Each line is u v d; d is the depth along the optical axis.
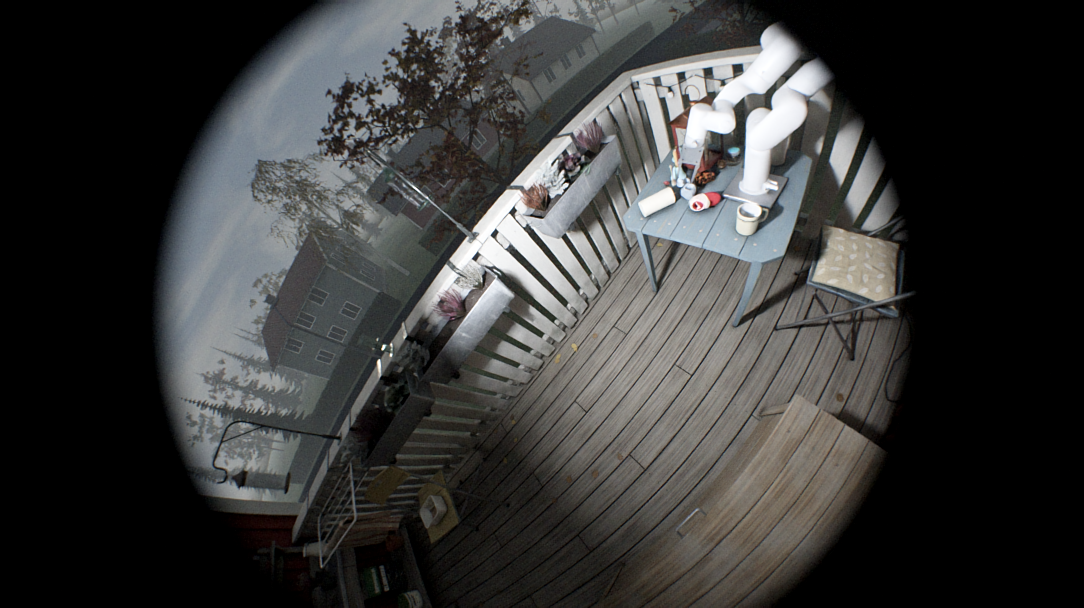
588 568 0.955
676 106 0.952
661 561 0.557
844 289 0.535
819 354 0.788
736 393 0.986
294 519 1.172
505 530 1.320
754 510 0.485
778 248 0.572
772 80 0.339
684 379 1.175
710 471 0.898
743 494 0.528
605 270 1.685
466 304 0.995
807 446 0.471
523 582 1.071
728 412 0.970
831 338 0.771
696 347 1.207
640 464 1.108
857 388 0.618
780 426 0.549
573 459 1.329
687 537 0.557
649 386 1.275
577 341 1.708
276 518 1.069
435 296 0.969
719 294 1.242
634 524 0.968
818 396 0.729
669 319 1.373
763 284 1.093
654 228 0.904
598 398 1.429
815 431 0.473
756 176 0.613
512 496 1.423
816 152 0.610
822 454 0.432
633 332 1.483
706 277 1.330
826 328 0.801
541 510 1.271
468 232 0.968
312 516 1.061
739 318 1.019
